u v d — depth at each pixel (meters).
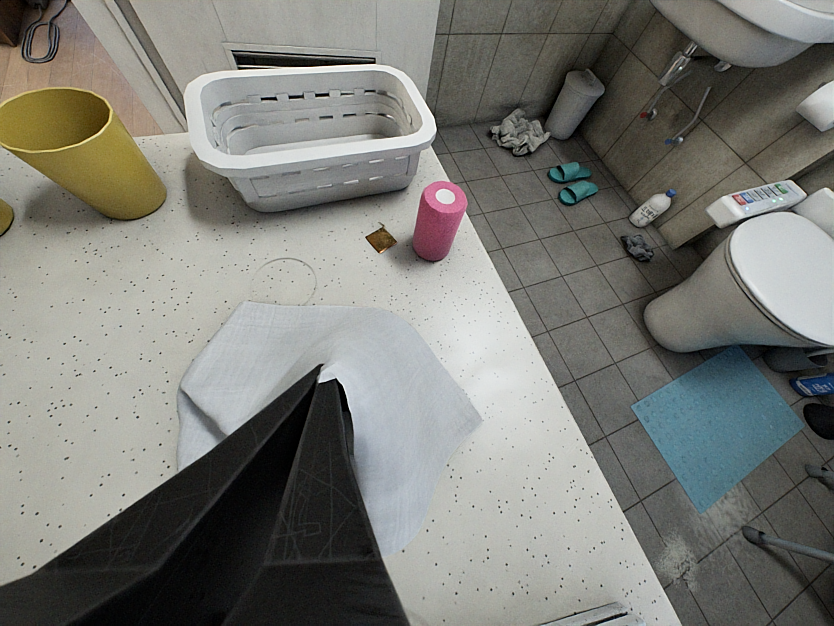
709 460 1.013
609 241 1.385
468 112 1.524
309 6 0.842
